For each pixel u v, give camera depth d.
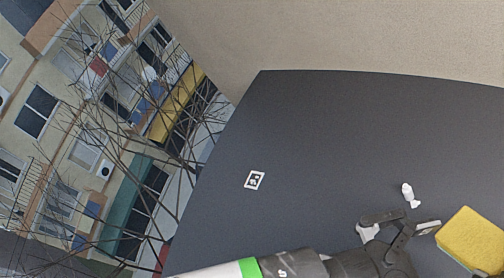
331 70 0.884
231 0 0.663
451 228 0.402
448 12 0.698
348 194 0.744
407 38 0.806
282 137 0.804
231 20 0.745
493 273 0.370
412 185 0.750
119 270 1.900
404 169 0.764
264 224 0.720
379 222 0.322
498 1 0.639
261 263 0.212
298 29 0.797
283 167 0.772
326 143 0.793
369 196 0.742
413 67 0.922
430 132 0.799
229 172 0.772
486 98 0.836
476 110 0.822
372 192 0.745
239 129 0.821
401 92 0.845
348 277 0.251
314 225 0.719
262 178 0.762
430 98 0.836
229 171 0.773
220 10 0.697
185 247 0.700
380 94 0.844
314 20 0.760
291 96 0.854
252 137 0.808
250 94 0.868
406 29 0.773
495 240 0.389
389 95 0.842
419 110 0.823
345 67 0.960
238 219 0.725
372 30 0.789
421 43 0.819
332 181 0.756
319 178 0.759
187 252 0.696
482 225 0.400
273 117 0.829
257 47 0.877
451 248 0.391
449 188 0.747
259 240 0.707
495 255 0.380
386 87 0.853
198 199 0.747
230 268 0.194
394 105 0.830
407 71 0.945
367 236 0.315
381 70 0.956
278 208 0.734
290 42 0.854
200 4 0.659
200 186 0.760
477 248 0.386
